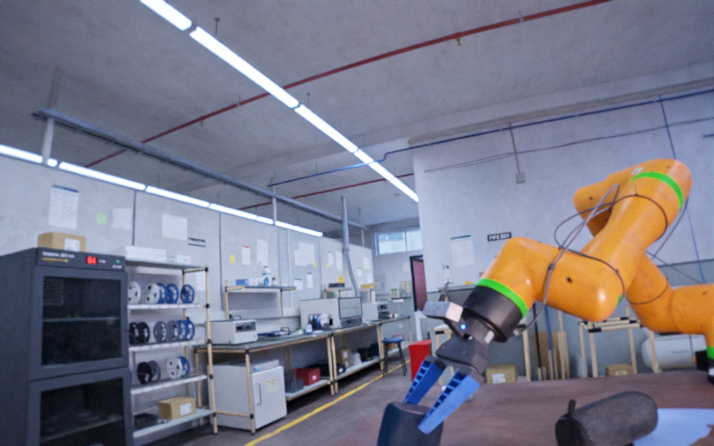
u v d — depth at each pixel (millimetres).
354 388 4708
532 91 3626
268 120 3893
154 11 2211
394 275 9250
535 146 3722
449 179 4027
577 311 596
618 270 585
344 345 6094
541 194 3641
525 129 3782
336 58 2962
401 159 5321
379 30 2661
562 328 3336
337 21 2533
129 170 4776
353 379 5303
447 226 3968
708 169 3062
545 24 2627
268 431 3125
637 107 3369
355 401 4045
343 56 2944
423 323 8814
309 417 3520
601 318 575
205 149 4426
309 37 2677
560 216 3544
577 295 587
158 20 2295
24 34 2219
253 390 3161
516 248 686
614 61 3099
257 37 2613
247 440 2896
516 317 642
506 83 3468
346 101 3656
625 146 3376
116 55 2563
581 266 599
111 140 3016
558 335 3168
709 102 3120
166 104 3341
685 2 2389
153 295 2876
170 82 3012
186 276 3528
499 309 634
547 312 3436
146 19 2267
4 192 2153
